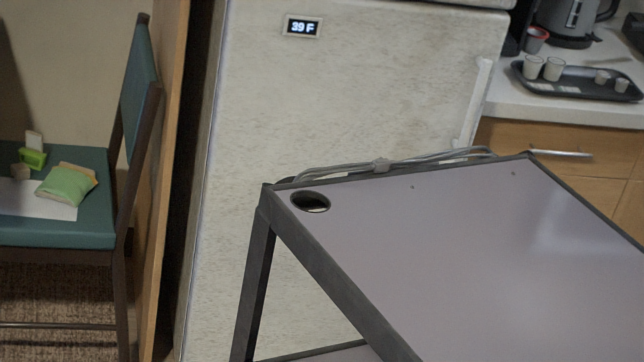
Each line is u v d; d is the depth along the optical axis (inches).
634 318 63.23
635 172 106.55
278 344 109.30
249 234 100.00
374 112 93.85
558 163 104.35
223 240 99.96
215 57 92.98
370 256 63.34
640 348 60.92
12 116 117.39
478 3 88.98
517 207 71.19
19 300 120.82
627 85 103.17
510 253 66.46
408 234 66.05
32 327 106.52
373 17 88.20
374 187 69.85
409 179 71.54
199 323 105.88
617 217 109.84
